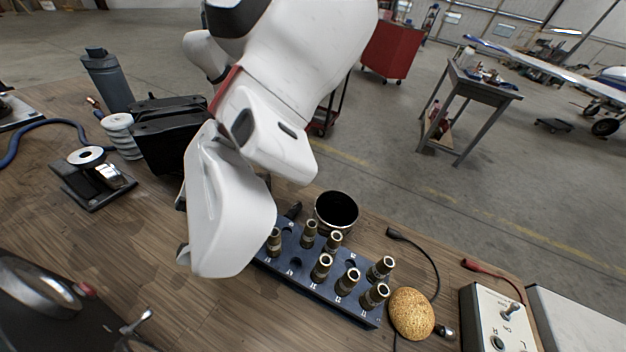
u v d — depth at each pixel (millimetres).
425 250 406
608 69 4866
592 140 3963
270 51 152
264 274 329
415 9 13977
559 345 305
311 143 2215
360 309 271
